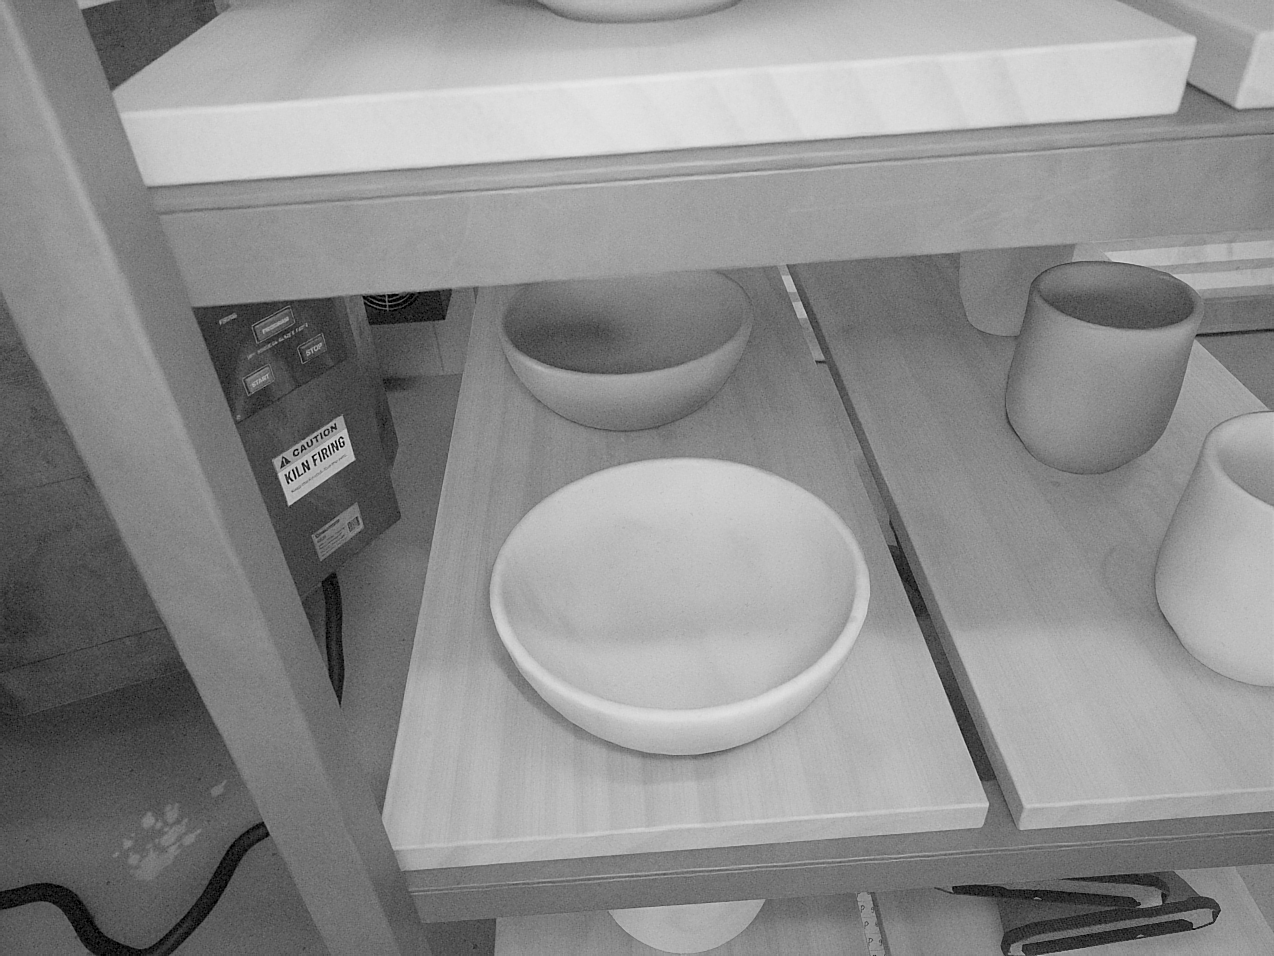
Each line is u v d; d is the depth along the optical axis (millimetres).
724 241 211
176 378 204
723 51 208
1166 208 210
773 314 676
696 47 212
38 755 1348
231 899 1158
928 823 365
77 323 189
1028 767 371
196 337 215
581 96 198
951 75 198
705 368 508
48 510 1015
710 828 360
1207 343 2039
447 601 464
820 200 206
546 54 215
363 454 1125
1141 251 1968
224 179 206
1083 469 506
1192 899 570
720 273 584
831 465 532
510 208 204
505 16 249
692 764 381
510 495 527
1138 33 200
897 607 443
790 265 752
